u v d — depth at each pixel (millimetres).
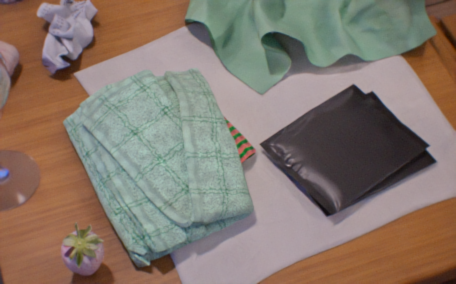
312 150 749
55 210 737
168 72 788
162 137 721
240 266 696
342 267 694
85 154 748
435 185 739
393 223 718
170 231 689
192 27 866
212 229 713
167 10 884
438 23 1294
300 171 738
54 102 812
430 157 751
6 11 891
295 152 750
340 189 722
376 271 691
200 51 846
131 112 735
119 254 708
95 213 733
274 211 728
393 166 736
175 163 714
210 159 715
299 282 687
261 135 779
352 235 711
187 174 712
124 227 699
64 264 704
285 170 742
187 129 720
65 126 777
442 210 724
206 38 856
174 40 856
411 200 730
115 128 727
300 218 723
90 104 759
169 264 701
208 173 709
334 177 730
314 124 768
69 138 785
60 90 821
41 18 883
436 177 744
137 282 691
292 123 773
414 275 687
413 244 705
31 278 697
